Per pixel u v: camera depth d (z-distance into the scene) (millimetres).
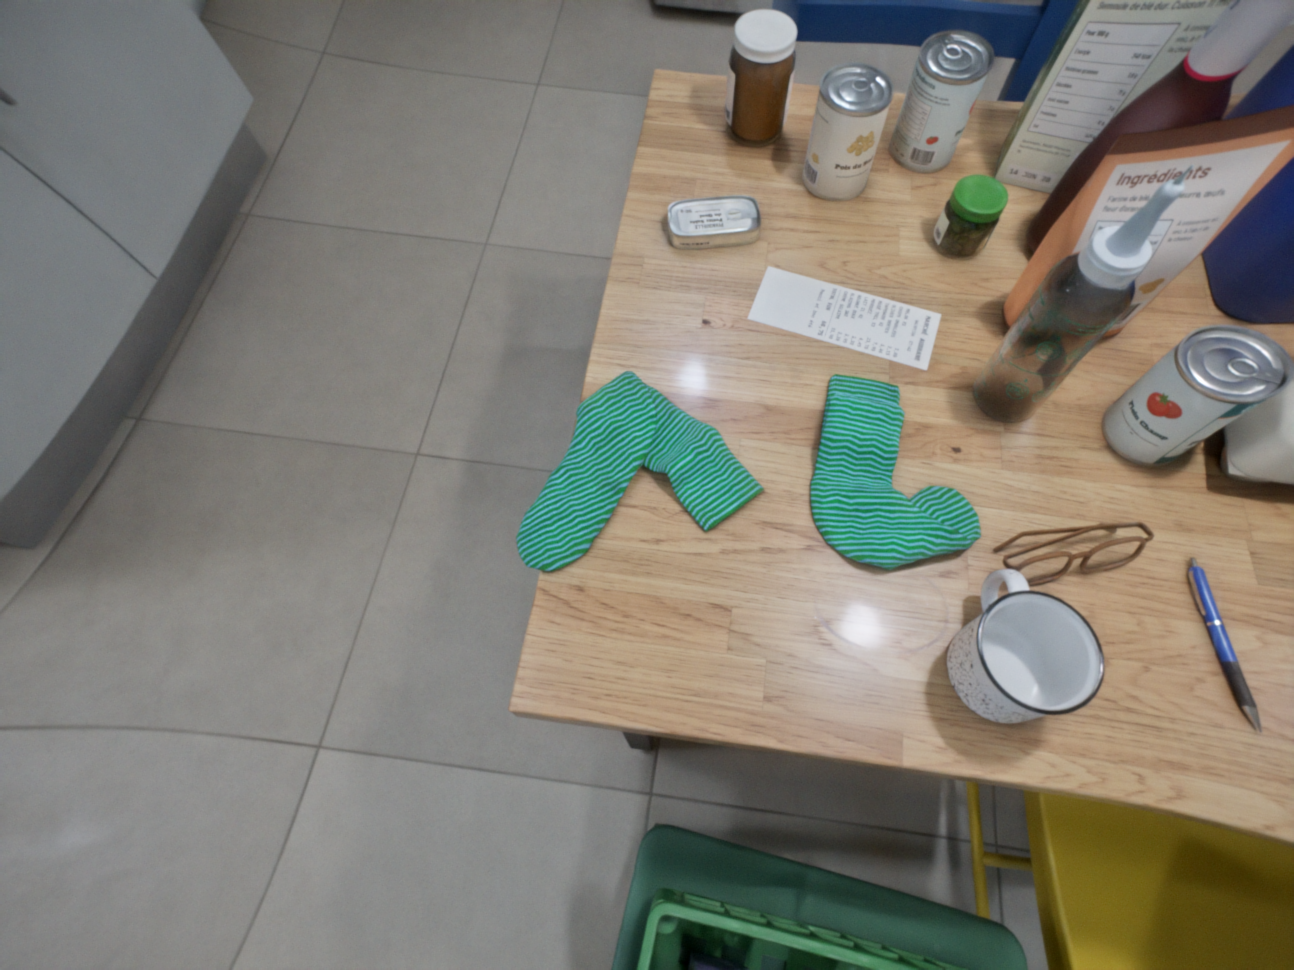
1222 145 559
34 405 1313
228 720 1285
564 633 597
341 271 1716
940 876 1195
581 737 1279
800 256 772
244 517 1448
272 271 1712
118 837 1216
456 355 1619
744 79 772
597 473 650
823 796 1244
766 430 681
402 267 1724
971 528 630
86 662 1329
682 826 1221
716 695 577
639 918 769
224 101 1644
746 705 574
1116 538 639
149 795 1238
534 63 2039
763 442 676
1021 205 807
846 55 2071
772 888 782
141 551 1416
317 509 1457
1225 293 737
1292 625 610
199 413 1547
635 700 575
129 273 1443
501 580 1399
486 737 1277
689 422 673
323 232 1766
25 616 1365
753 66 758
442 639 1350
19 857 1214
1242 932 783
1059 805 821
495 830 1215
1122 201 585
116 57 1439
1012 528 642
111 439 1517
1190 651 598
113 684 1312
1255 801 554
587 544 623
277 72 1989
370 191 1825
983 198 719
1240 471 635
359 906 1168
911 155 812
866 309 743
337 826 1216
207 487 1475
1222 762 564
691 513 639
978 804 1050
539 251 1751
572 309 1678
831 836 1218
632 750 1271
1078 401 699
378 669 1325
